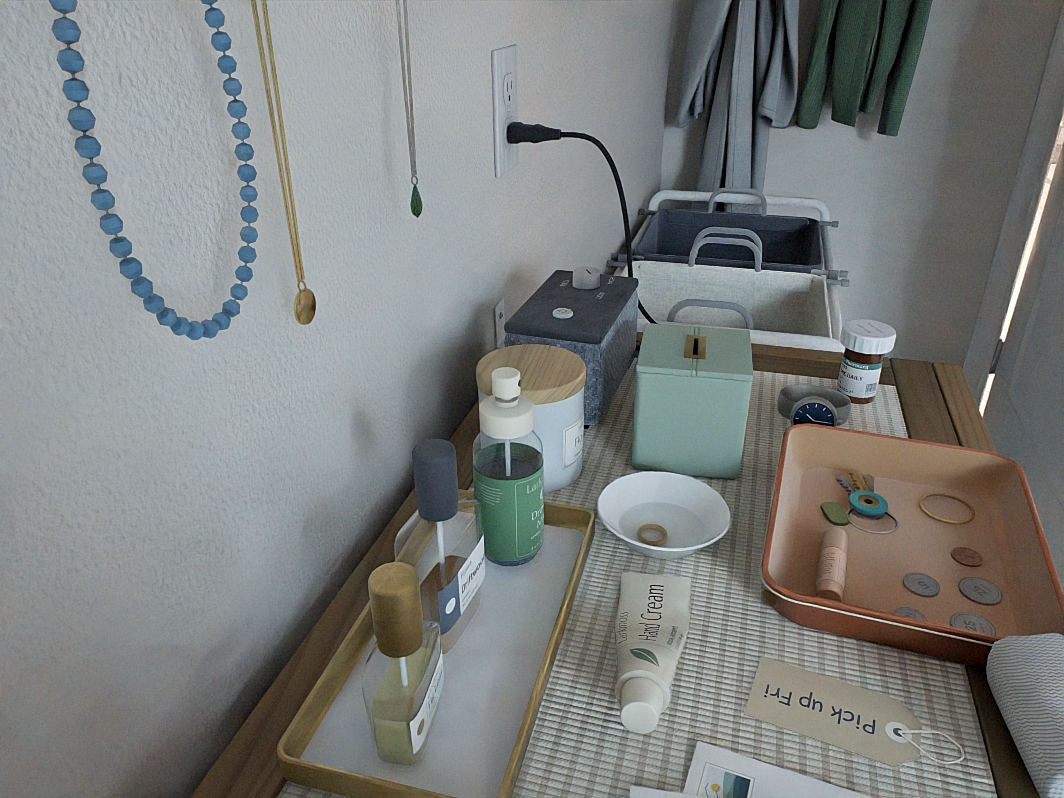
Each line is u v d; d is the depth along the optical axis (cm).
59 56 24.9
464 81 66.7
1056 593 45.9
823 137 185.9
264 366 43.8
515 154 81.0
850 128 183.4
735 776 39.0
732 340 62.7
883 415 70.7
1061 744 35.3
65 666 32.7
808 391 72.0
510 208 83.3
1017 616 48.0
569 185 107.3
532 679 44.1
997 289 188.9
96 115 30.9
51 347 30.2
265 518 45.8
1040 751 36.0
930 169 182.7
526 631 47.4
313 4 44.1
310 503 50.5
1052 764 35.1
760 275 132.4
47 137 28.9
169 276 35.8
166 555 37.9
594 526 54.8
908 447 60.9
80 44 29.8
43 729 32.0
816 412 65.8
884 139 182.5
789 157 189.9
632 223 164.8
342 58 47.7
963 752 40.1
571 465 60.6
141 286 29.0
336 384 51.9
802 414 66.2
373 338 56.2
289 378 46.4
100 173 26.5
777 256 165.5
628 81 140.3
